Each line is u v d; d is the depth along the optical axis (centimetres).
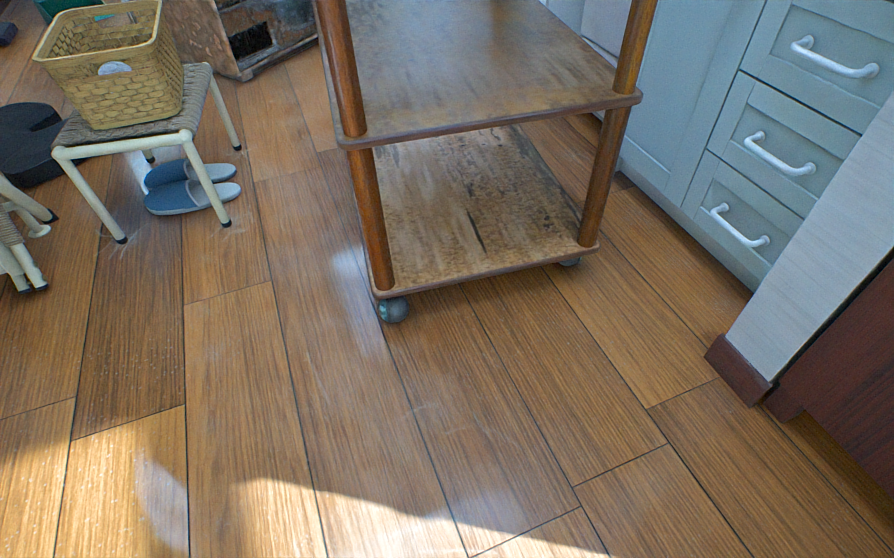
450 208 115.3
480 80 83.7
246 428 88.7
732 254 102.9
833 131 76.4
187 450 86.0
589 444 85.6
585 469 82.5
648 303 107.3
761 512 77.2
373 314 106.6
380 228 86.0
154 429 88.8
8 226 105.7
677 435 86.3
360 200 80.8
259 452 85.6
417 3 110.7
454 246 106.4
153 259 119.6
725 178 98.8
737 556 73.0
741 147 93.4
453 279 99.8
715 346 93.2
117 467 84.0
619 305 107.1
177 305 109.3
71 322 106.4
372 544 75.1
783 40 80.1
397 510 78.6
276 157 149.4
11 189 105.5
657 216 127.2
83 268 117.9
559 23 100.9
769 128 87.1
